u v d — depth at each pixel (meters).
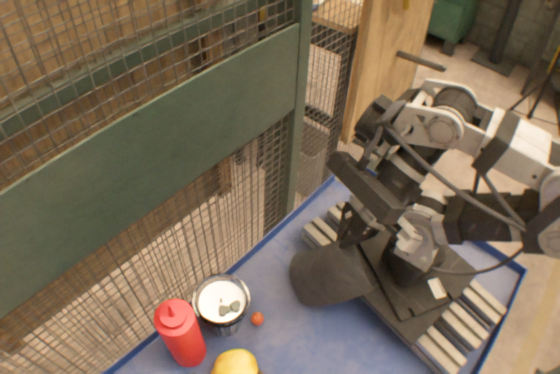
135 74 0.602
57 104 0.480
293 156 0.926
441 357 0.510
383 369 0.547
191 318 0.481
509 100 2.286
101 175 0.527
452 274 0.545
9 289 0.505
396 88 1.311
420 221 0.504
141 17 0.552
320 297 0.586
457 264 0.611
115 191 0.564
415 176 0.460
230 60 0.591
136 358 0.596
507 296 0.597
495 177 1.827
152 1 0.549
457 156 1.957
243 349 0.550
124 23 0.500
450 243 0.474
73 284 0.755
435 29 2.642
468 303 0.576
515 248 1.520
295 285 0.637
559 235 0.339
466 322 0.542
